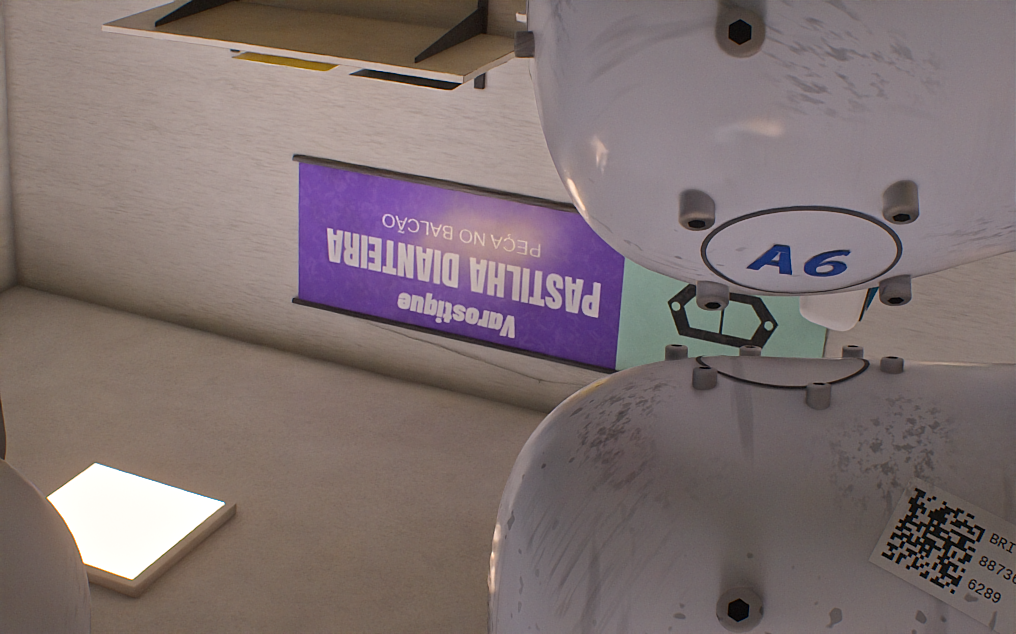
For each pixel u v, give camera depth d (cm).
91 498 337.3
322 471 361.5
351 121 388.0
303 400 394.9
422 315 399.0
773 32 18.0
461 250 387.6
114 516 331.0
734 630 19.3
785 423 20.9
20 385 393.1
